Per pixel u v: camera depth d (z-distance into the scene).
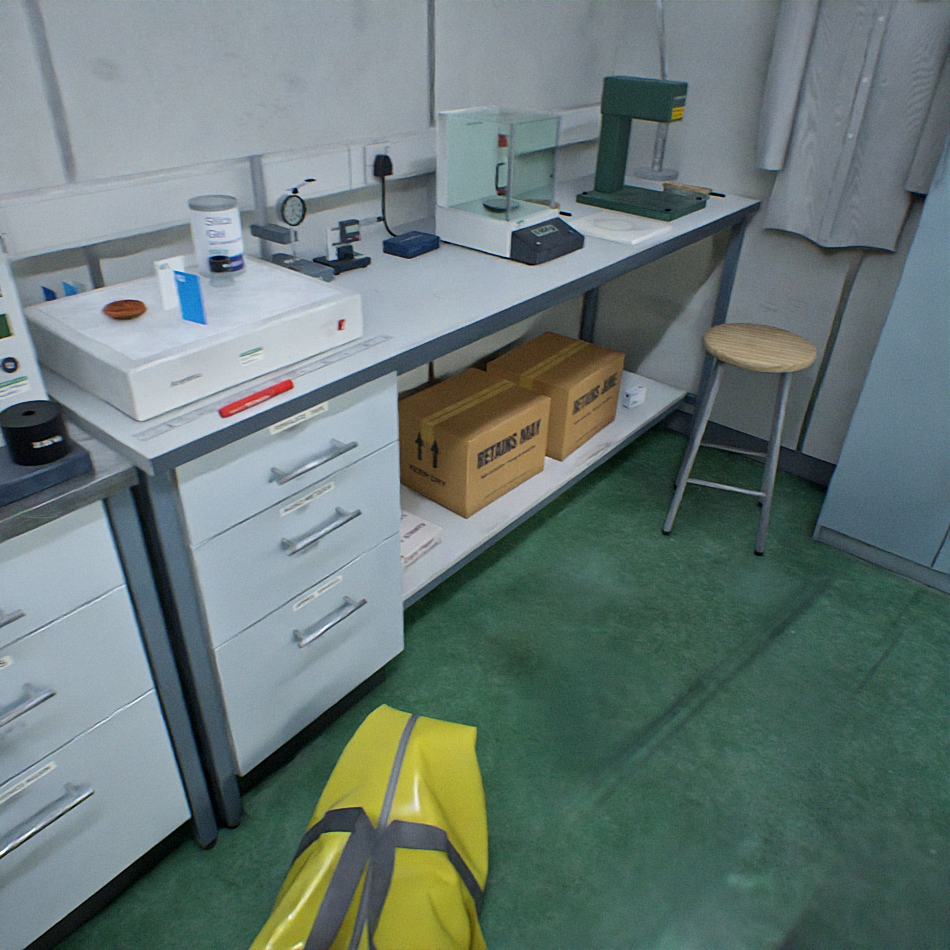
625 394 2.703
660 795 1.652
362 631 1.642
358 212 1.960
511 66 2.200
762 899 1.469
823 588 2.242
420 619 2.087
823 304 2.473
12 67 1.269
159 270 1.229
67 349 1.179
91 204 1.397
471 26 2.024
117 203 1.432
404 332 1.448
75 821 1.215
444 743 1.363
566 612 2.126
